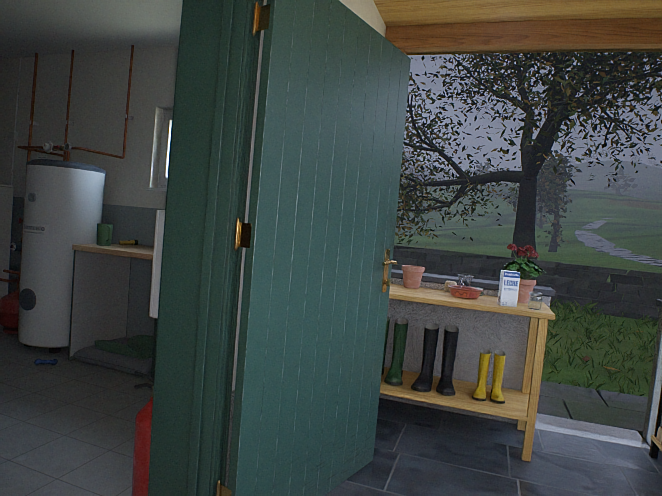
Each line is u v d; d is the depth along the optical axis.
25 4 3.127
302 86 1.594
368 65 1.928
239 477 1.525
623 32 2.753
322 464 1.941
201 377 1.557
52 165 3.392
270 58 1.453
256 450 1.583
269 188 1.510
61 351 3.601
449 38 3.087
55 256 3.444
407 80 2.230
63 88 4.152
